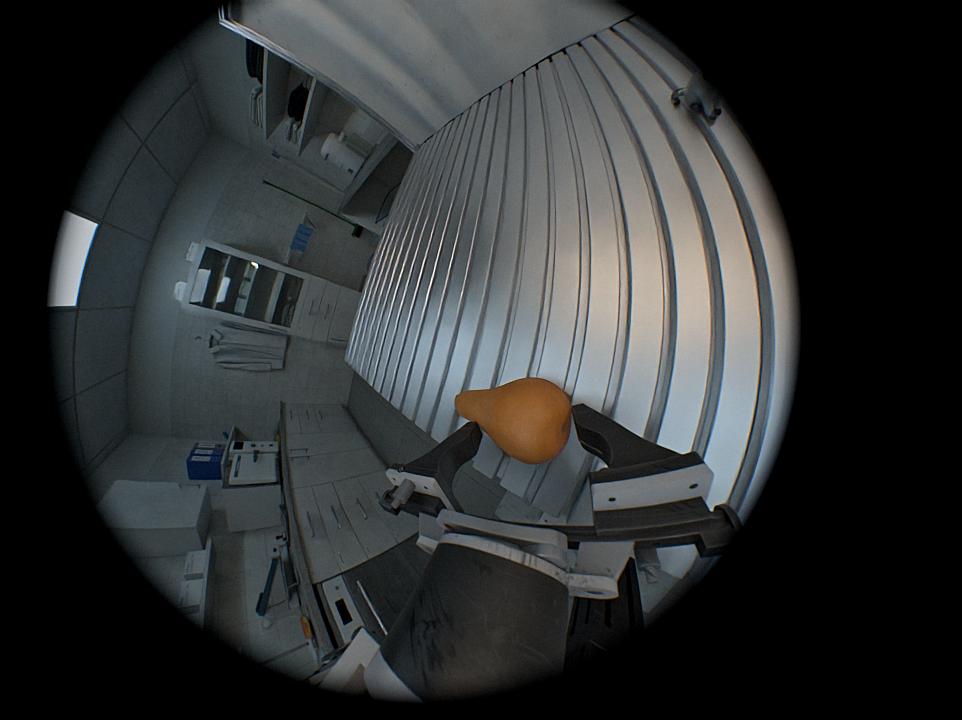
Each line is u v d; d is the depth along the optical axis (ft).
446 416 0.717
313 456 3.875
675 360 0.243
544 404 0.324
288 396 5.953
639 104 0.271
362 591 1.227
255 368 4.949
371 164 2.688
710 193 0.170
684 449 0.180
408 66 0.925
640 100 0.264
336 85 1.083
